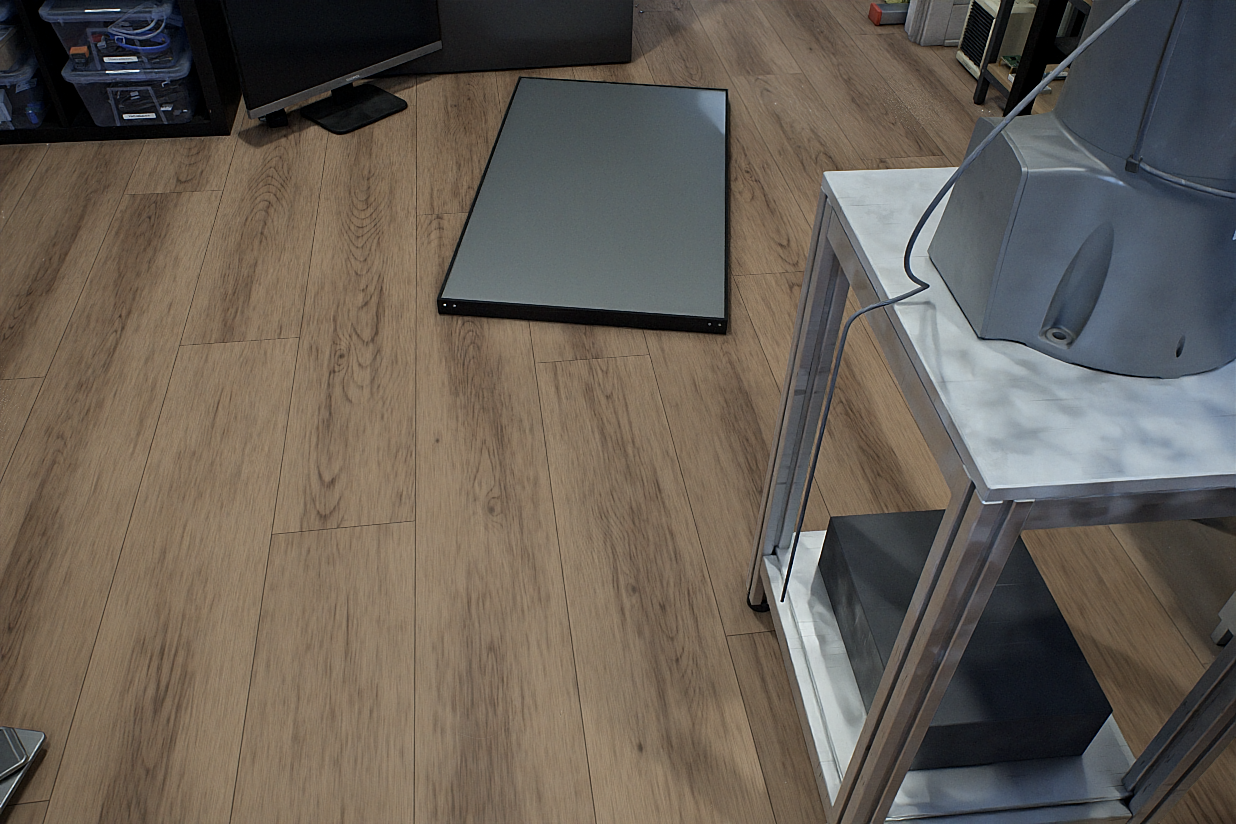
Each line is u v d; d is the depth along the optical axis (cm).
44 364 184.3
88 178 234.2
